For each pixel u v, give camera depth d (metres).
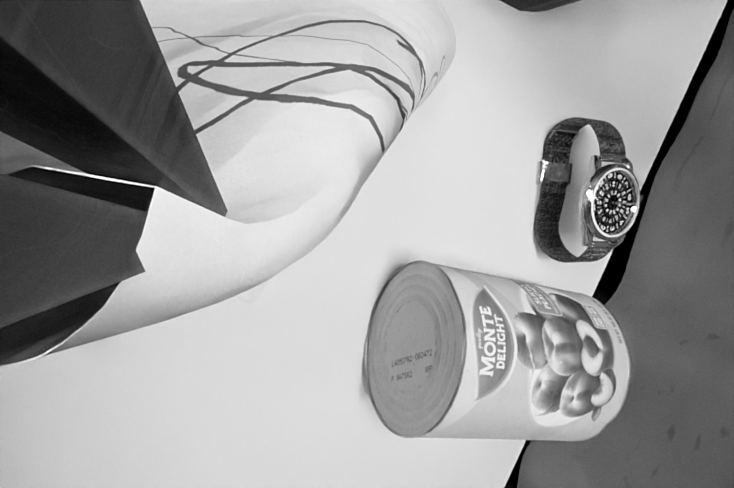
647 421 0.312
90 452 0.233
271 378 0.265
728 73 0.371
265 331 0.261
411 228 0.290
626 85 0.349
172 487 0.250
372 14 0.161
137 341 0.236
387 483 0.304
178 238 0.054
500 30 0.300
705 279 0.325
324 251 0.270
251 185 0.089
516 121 0.313
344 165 0.090
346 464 0.291
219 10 0.173
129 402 0.237
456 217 0.303
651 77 0.359
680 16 0.364
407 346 0.254
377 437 0.297
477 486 0.335
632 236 1.249
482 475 0.336
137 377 0.237
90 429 0.232
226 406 0.257
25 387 0.219
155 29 0.170
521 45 0.308
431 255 0.298
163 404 0.244
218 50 0.145
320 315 0.273
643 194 1.367
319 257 0.269
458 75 0.292
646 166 0.368
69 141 0.053
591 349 0.259
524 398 0.238
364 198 0.276
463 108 0.296
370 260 0.282
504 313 0.239
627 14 0.342
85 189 0.065
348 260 0.276
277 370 0.266
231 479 0.263
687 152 0.363
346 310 0.279
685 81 0.375
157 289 0.056
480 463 0.334
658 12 0.354
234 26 0.158
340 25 0.147
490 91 0.302
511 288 0.258
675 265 0.342
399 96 0.128
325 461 0.285
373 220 0.280
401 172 0.284
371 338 0.282
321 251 0.269
